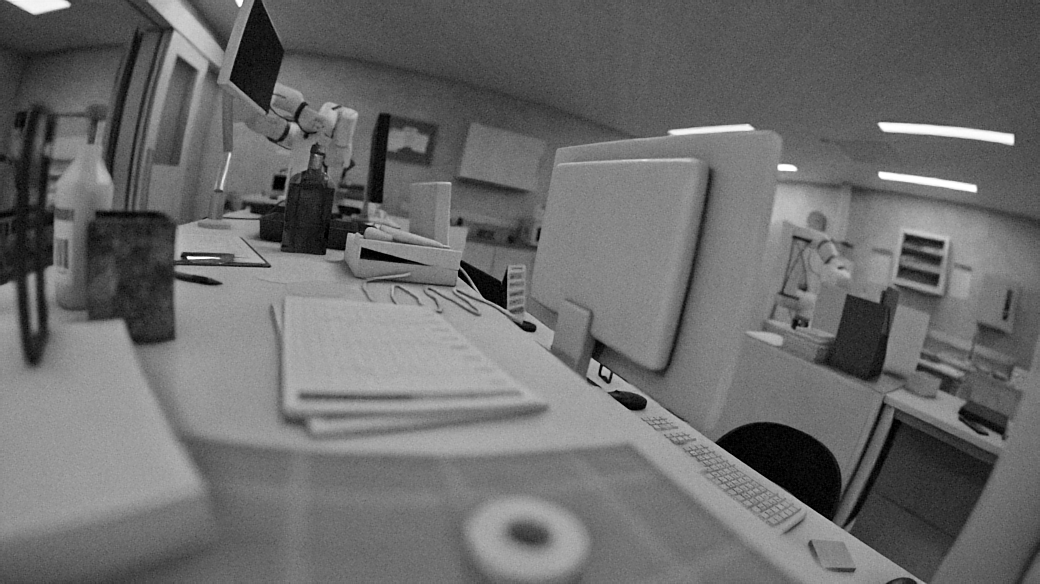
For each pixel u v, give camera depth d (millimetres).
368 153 4233
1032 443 96
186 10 1925
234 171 3686
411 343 396
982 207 2442
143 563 86
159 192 2438
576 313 589
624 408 766
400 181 4437
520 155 4571
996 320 2135
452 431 275
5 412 72
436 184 1211
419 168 4485
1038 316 1698
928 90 1482
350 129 1420
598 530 195
